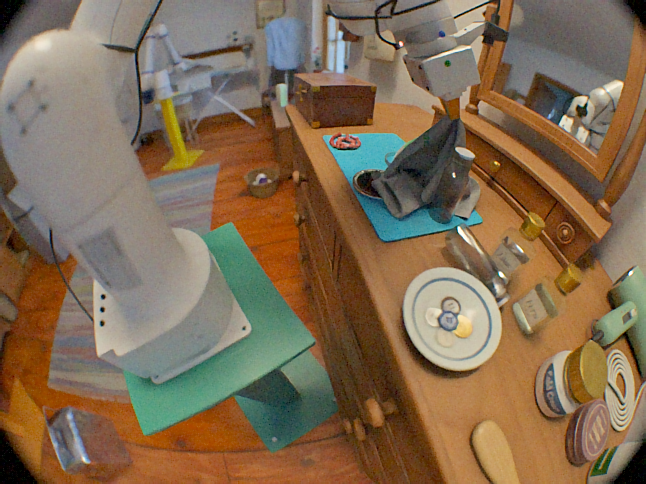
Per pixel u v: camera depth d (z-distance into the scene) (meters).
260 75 2.810
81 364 0.711
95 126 0.069
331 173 0.367
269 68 2.769
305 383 0.874
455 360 0.153
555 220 0.243
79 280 1.106
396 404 0.221
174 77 2.388
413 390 0.152
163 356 0.152
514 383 0.140
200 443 0.631
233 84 2.786
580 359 0.093
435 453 0.112
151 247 0.130
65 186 0.064
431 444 0.119
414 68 0.217
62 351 0.710
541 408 0.111
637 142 0.096
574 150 0.221
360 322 0.327
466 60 0.169
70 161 0.062
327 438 0.711
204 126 3.080
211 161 2.238
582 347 0.101
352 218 0.293
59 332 0.787
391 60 0.739
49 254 1.077
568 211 0.212
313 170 0.386
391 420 0.244
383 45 0.724
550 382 0.113
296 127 0.516
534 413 0.113
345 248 0.277
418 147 0.286
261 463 0.611
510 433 0.107
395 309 0.206
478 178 0.387
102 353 0.114
